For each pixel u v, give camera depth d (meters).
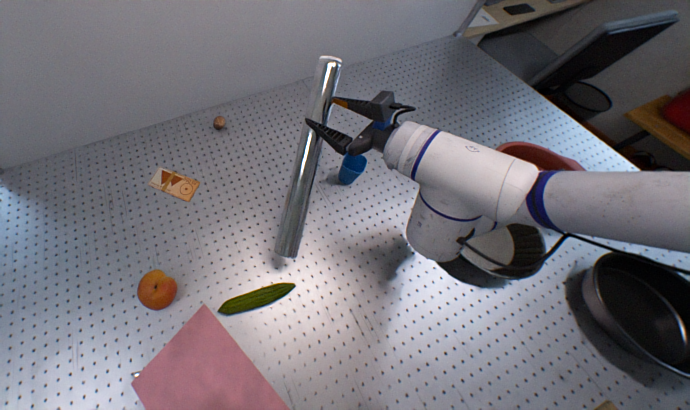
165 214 0.847
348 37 1.071
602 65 1.552
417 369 0.651
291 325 0.691
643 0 1.628
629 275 0.748
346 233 0.814
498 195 0.418
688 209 0.328
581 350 0.661
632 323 0.689
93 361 0.654
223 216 0.843
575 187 0.435
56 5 0.635
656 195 0.355
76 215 0.847
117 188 0.895
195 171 0.927
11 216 0.846
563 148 0.970
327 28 0.996
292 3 0.863
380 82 1.149
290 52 1.017
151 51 0.809
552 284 0.738
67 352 0.664
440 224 0.511
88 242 0.803
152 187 0.900
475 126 1.023
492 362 0.650
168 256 0.781
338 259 0.775
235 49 0.915
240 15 0.828
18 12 0.618
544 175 0.489
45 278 0.755
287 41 0.972
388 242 0.799
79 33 0.699
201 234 0.814
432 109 1.069
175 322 0.696
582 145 0.976
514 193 0.407
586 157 0.950
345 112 1.062
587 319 0.695
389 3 1.016
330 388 0.626
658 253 0.779
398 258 0.775
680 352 0.658
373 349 0.664
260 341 0.683
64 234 0.816
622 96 1.818
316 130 0.636
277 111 1.067
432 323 0.692
